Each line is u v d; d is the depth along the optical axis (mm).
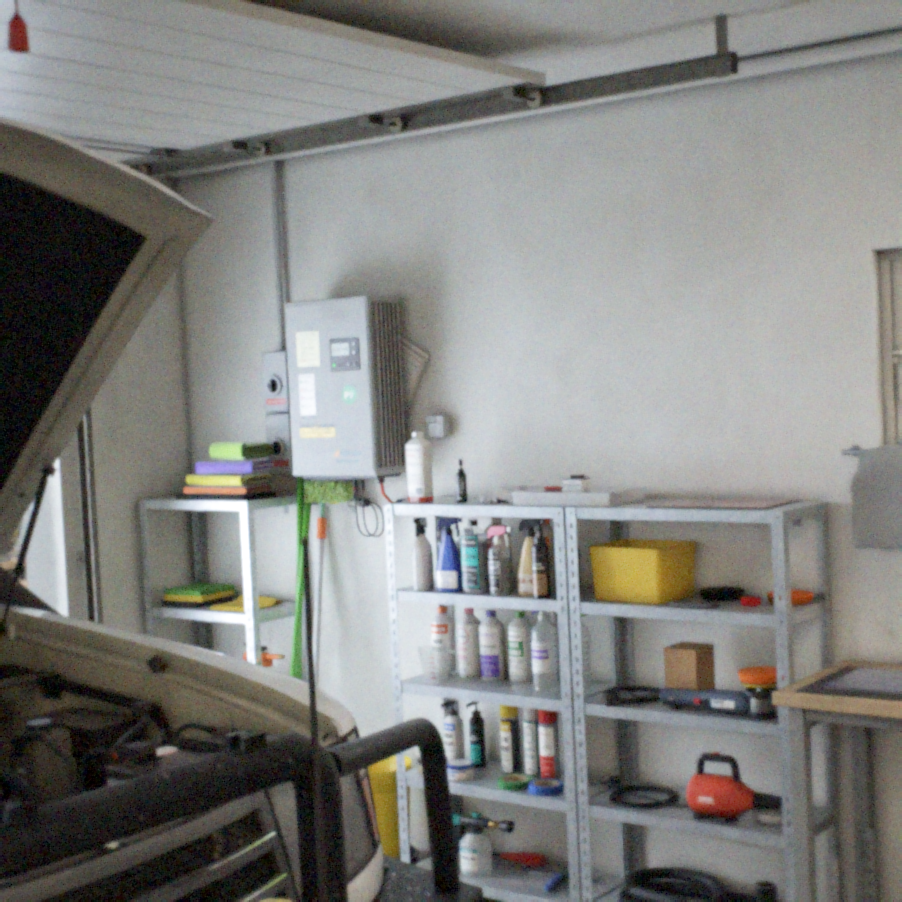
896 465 4199
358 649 5613
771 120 4471
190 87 3983
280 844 2443
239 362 5899
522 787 4865
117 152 4993
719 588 4599
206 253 5972
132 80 3860
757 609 4342
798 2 3824
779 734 4243
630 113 4761
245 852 2344
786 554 4212
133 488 5862
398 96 4250
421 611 5415
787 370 4491
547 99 4261
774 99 4460
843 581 4425
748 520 4263
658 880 4804
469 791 4943
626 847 4902
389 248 5398
